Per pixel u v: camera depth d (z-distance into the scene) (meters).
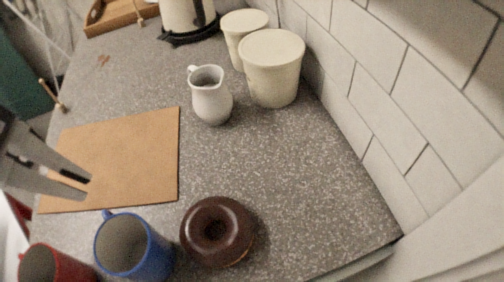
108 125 0.513
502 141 0.153
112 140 0.485
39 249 0.270
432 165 0.245
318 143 0.444
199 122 0.499
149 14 0.811
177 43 0.683
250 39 0.463
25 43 1.916
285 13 0.529
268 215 0.372
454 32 0.173
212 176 0.422
